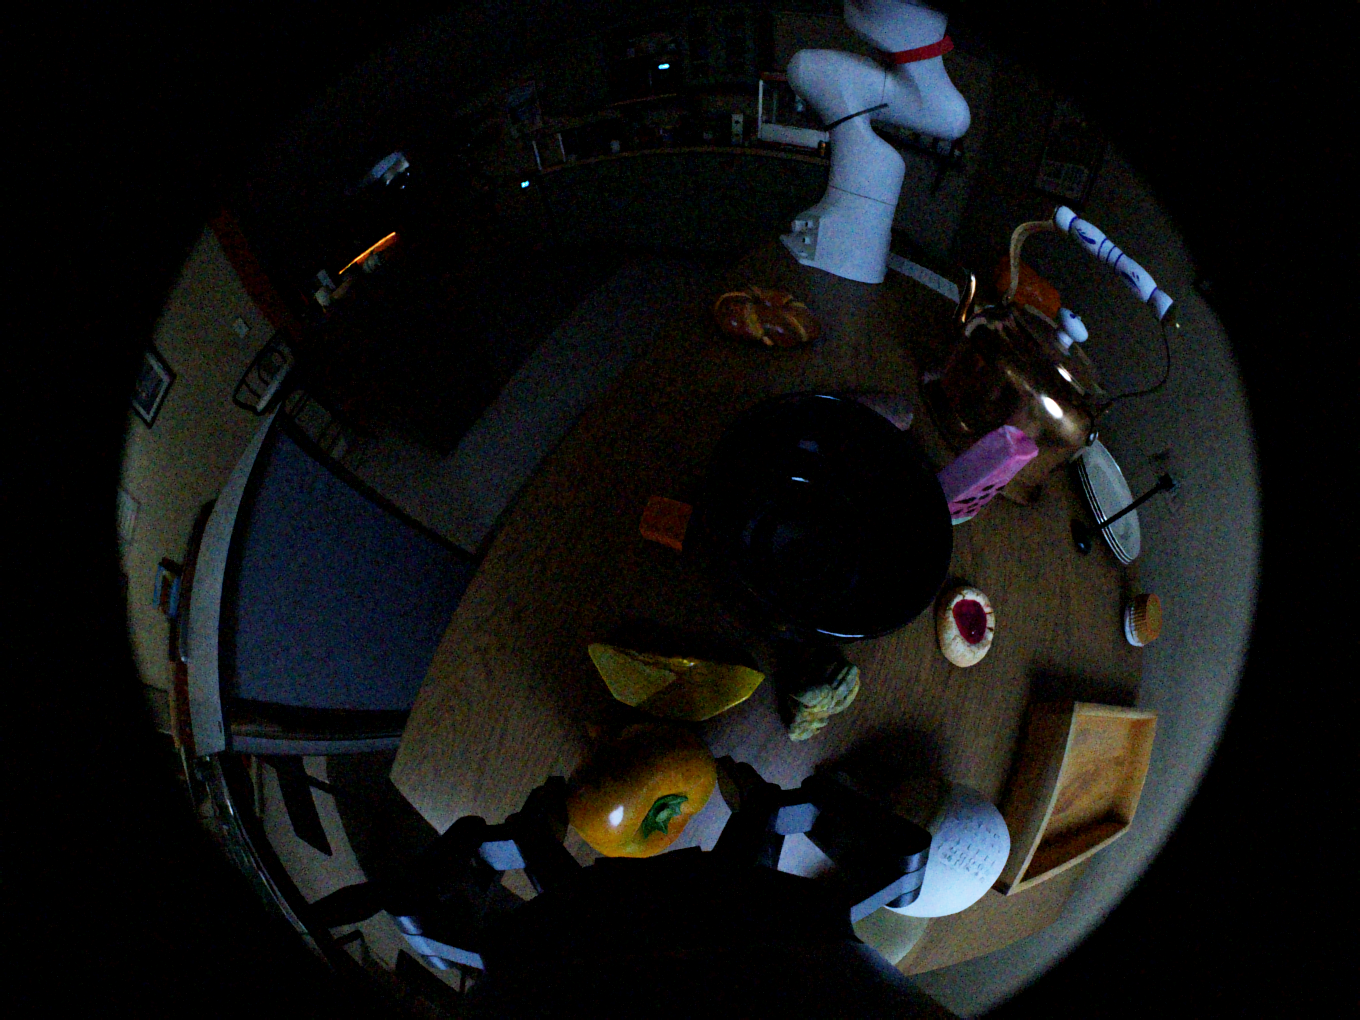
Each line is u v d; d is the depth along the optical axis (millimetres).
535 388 1352
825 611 172
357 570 301
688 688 157
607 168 1319
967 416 211
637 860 58
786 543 193
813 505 201
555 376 1377
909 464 140
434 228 2464
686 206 1508
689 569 200
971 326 182
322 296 474
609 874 50
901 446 141
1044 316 294
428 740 150
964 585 184
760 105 746
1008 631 165
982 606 163
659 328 1495
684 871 52
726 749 155
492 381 1289
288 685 122
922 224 1230
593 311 1626
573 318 1609
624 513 217
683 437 242
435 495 1135
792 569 186
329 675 186
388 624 329
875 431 149
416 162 1298
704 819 136
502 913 436
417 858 485
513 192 1521
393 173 1338
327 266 1639
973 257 921
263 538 141
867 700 160
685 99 869
